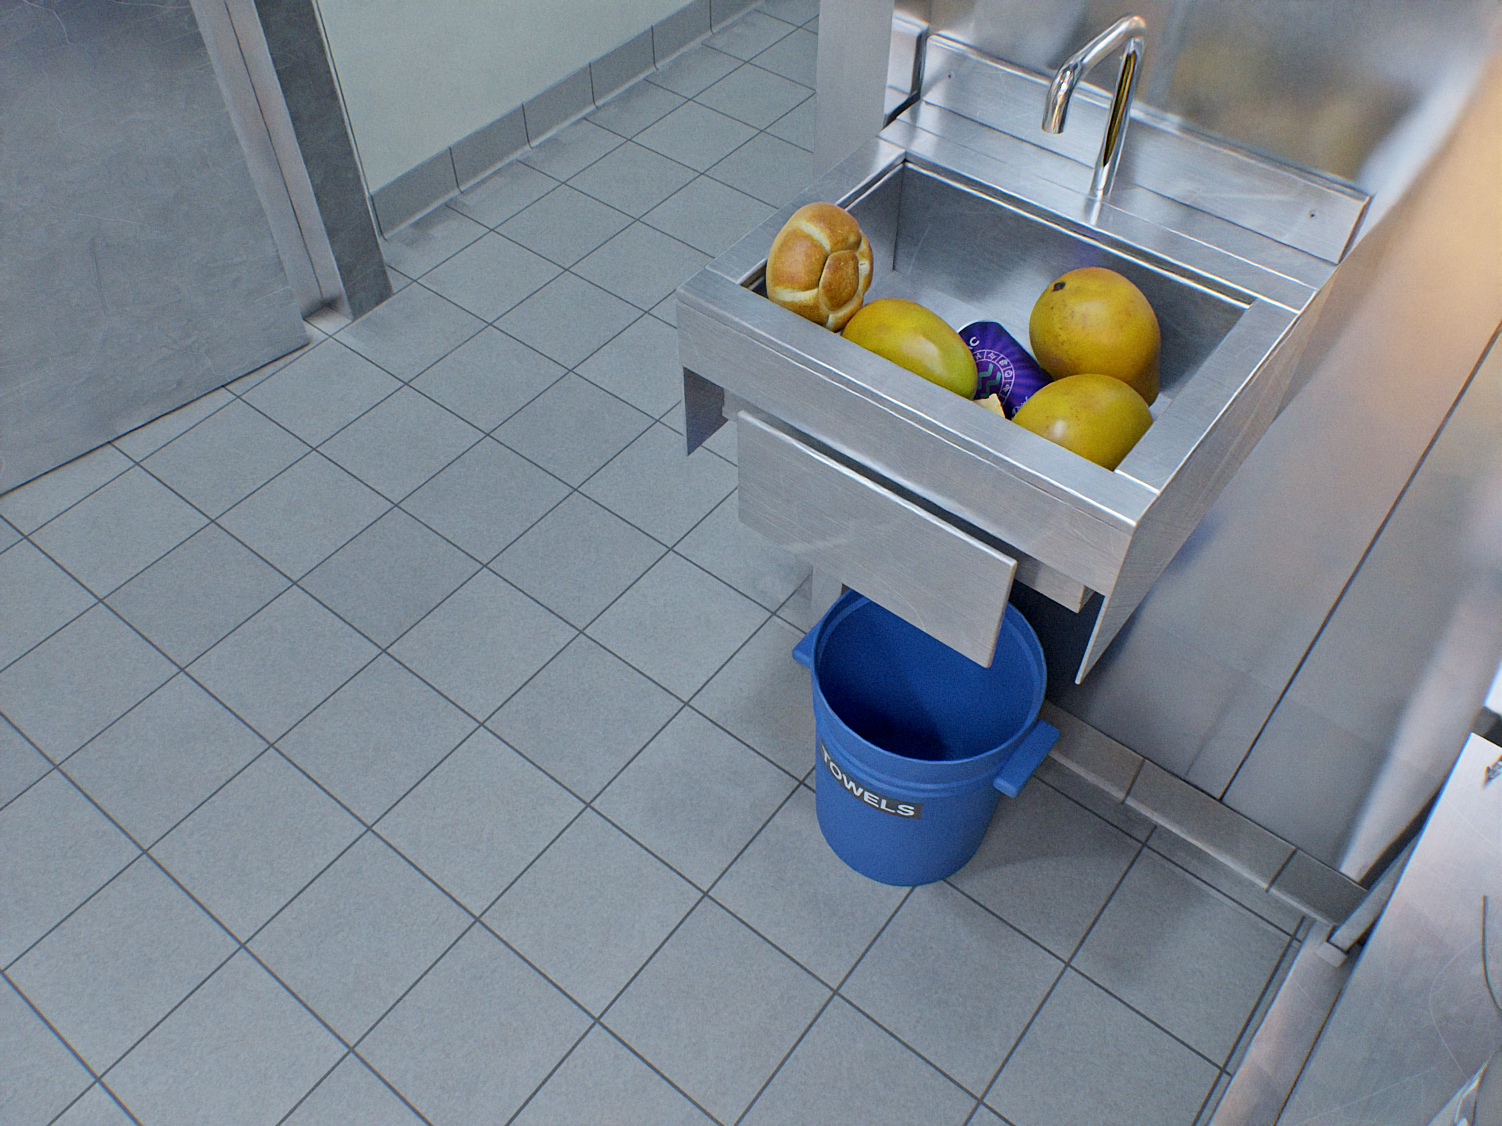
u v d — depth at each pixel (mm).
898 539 985
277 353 2193
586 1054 1445
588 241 2429
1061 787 1668
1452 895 1096
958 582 971
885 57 1095
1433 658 1202
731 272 1000
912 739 1709
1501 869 1112
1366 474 1123
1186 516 1000
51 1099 1413
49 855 1604
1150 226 1040
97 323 1934
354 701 1754
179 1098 1414
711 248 2415
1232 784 1509
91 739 1714
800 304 999
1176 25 980
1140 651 1465
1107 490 850
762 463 1040
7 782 1671
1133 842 1617
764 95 2767
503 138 2564
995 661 1505
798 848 1611
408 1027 1465
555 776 1678
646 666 1792
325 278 2233
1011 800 1656
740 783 1672
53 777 1676
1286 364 1039
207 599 1869
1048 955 1521
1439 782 1296
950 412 898
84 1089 1420
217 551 1928
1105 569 874
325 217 2112
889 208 1140
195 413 2123
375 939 1533
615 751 1703
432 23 2285
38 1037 1457
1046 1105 1410
